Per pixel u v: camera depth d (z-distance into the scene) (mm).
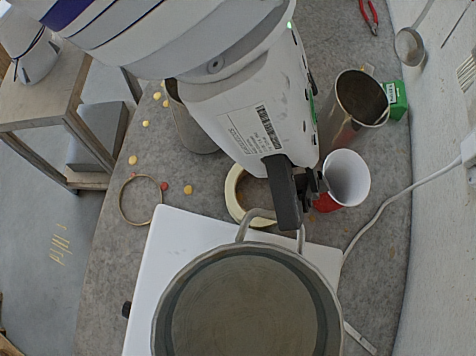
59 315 1125
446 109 378
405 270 429
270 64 101
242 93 105
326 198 393
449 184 351
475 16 250
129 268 430
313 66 566
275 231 455
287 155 148
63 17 55
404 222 459
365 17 628
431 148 426
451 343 233
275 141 134
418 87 495
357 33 613
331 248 387
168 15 61
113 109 1218
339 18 628
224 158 494
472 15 259
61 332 1094
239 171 455
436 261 344
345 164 407
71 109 659
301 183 190
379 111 402
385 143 511
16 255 1208
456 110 343
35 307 1122
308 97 144
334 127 405
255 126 122
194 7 62
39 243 1244
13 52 540
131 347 333
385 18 649
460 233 296
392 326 396
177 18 63
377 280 425
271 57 101
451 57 352
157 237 387
